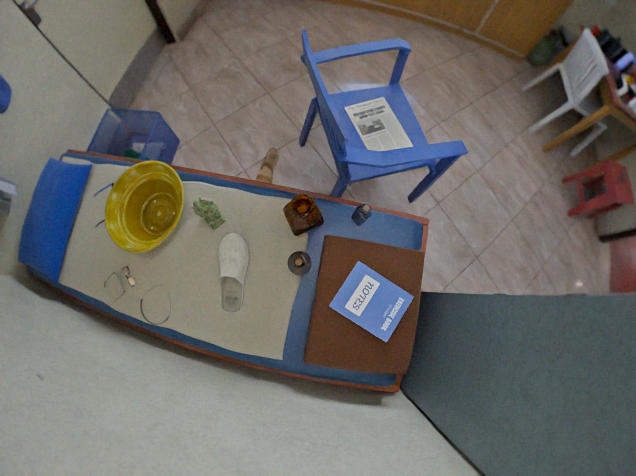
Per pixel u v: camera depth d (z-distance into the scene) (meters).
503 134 1.643
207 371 0.766
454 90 1.690
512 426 0.373
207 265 0.859
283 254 0.883
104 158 0.925
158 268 0.843
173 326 0.806
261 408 0.621
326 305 0.778
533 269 1.447
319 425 0.593
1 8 0.349
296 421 0.592
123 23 1.144
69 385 0.378
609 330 0.252
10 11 0.395
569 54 1.240
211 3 1.778
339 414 0.678
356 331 0.762
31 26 0.532
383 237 0.916
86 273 0.814
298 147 1.509
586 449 0.202
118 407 0.400
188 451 0.361
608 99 1.001
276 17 1.751
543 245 1.487
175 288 0.834
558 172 1.624
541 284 1.430
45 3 0.576
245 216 0.901
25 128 0.719
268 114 1.546
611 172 1.157
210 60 1.624
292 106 1.567
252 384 0.767
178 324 0.809
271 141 1.507
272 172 1.452
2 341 0.348
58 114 0.890
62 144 0.975
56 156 0.955
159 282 0.834
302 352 0.821
